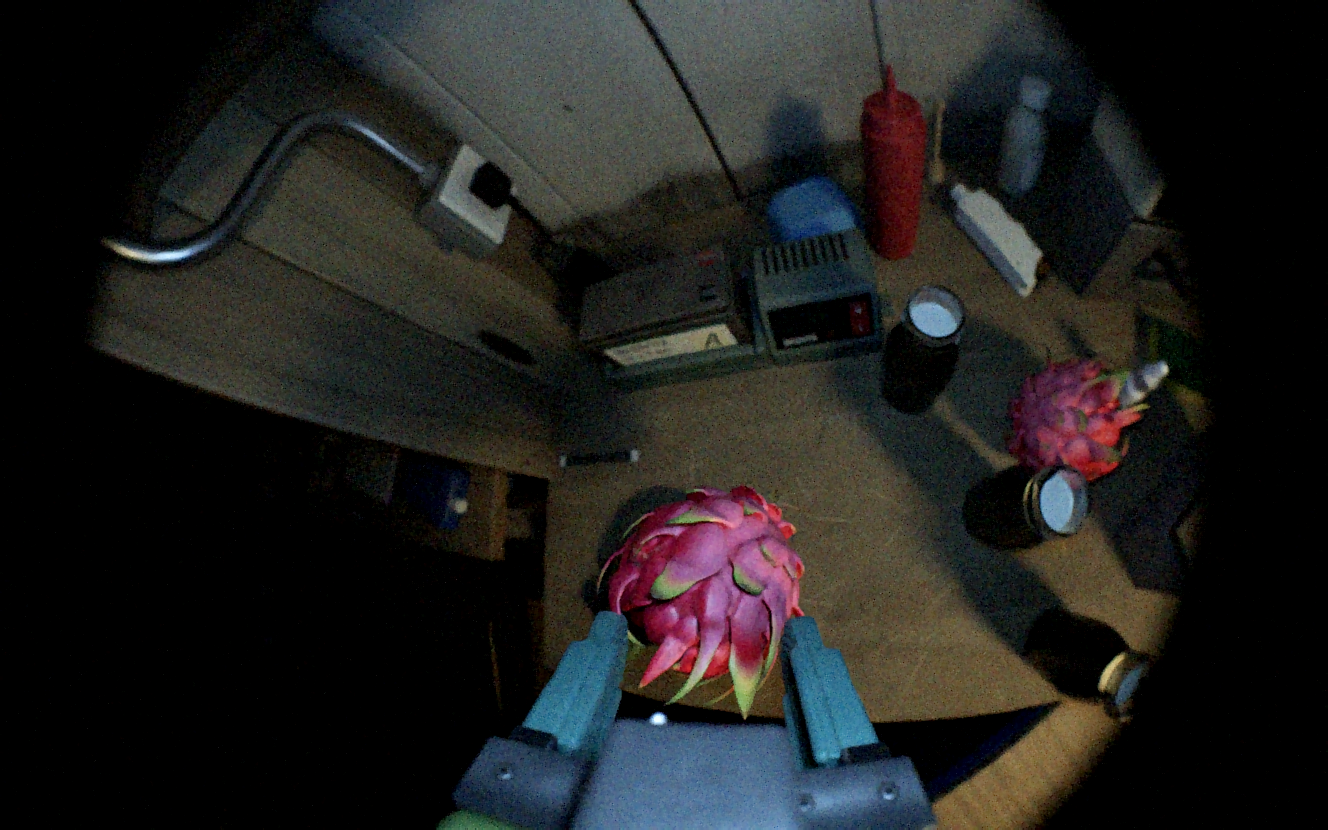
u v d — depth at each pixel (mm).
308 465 1013
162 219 115
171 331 133
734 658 128
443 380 346
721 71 289
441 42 238
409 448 311
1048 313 247
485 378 394
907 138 206
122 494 1366
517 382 436
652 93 318
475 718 1506
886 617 270
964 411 279
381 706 1934
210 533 2124
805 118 329
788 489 344
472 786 52
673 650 142
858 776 51
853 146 352
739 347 355
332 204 242
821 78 279
